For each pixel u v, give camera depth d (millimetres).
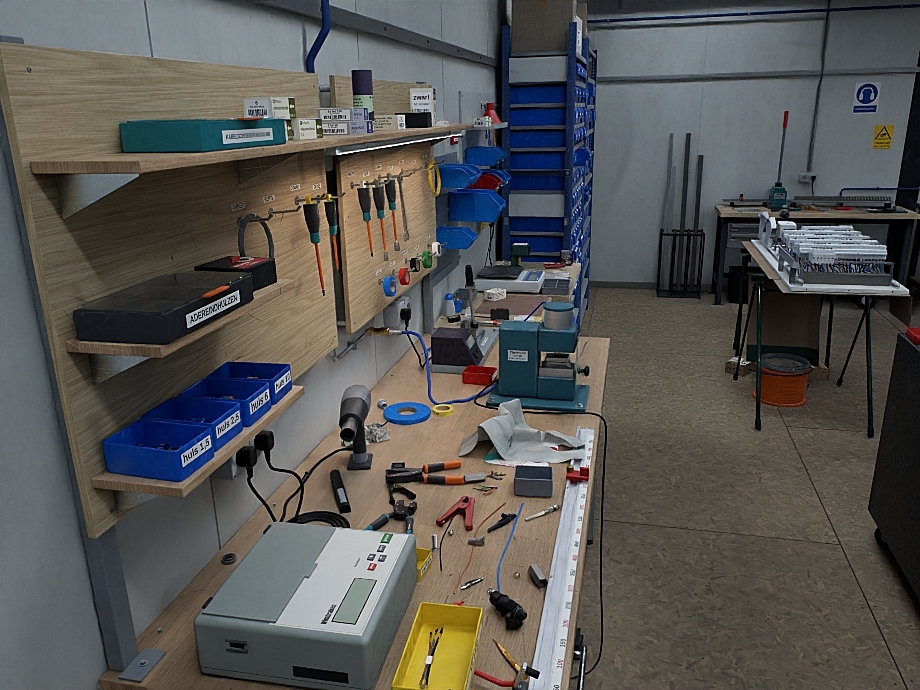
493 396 2267
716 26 6535
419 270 2524
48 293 975
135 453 1056
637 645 2513
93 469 1075
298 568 1260
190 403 1228
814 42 6399
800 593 2760
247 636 1131
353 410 1717
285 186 1621
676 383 4865
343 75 2044
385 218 2290
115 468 1076
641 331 6001
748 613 2658
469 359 2476
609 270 7413
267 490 1729
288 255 1653
